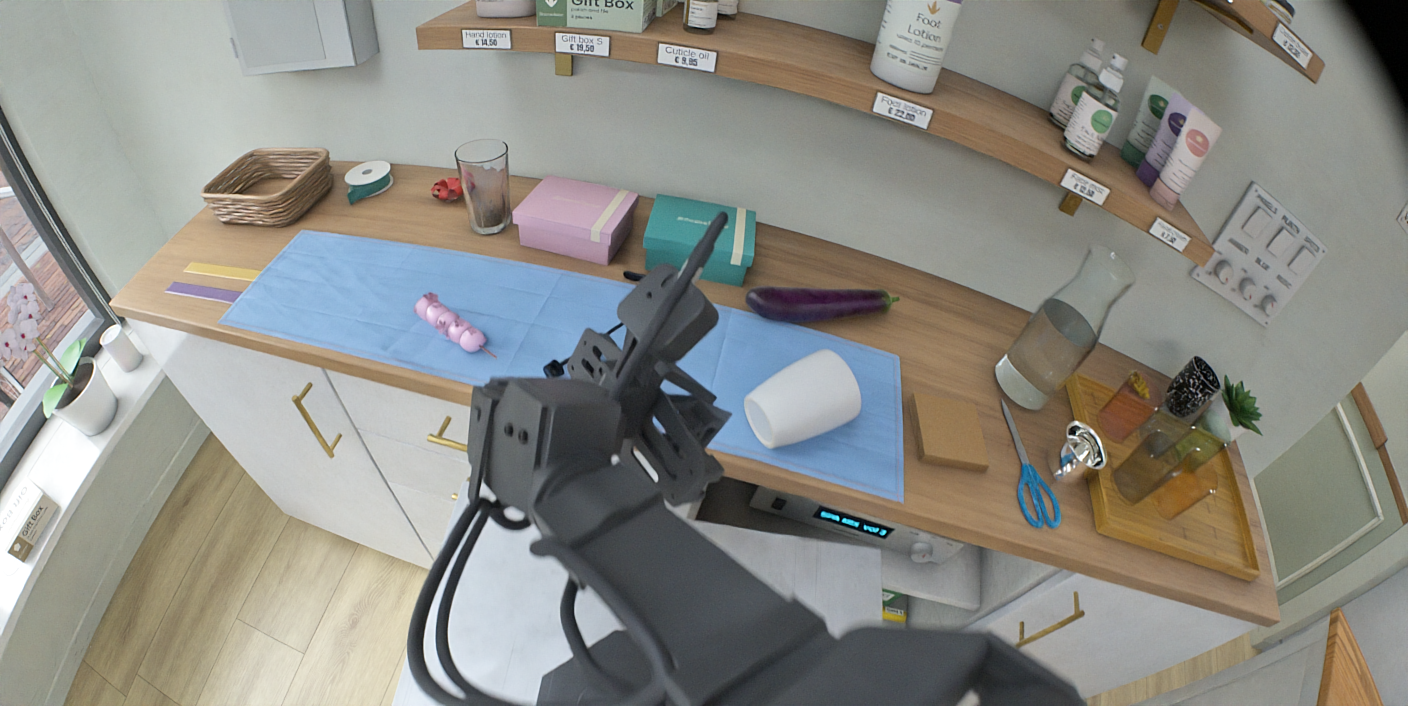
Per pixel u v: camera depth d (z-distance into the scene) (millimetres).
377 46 701
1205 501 557
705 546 203
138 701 1159
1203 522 538
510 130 801
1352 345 412
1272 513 1285
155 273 751
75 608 1171
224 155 958
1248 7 165
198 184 1048
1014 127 432
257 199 741
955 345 693
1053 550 528
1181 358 670
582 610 563
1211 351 625
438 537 1100
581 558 190
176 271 750
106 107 867
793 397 536
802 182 739
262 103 831
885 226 748
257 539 1455
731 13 513
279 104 829
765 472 576
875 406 625
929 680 129
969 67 508
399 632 1344
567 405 243
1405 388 587
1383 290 304
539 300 698
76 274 1039
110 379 1133
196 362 805
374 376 649
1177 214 400
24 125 675
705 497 855
